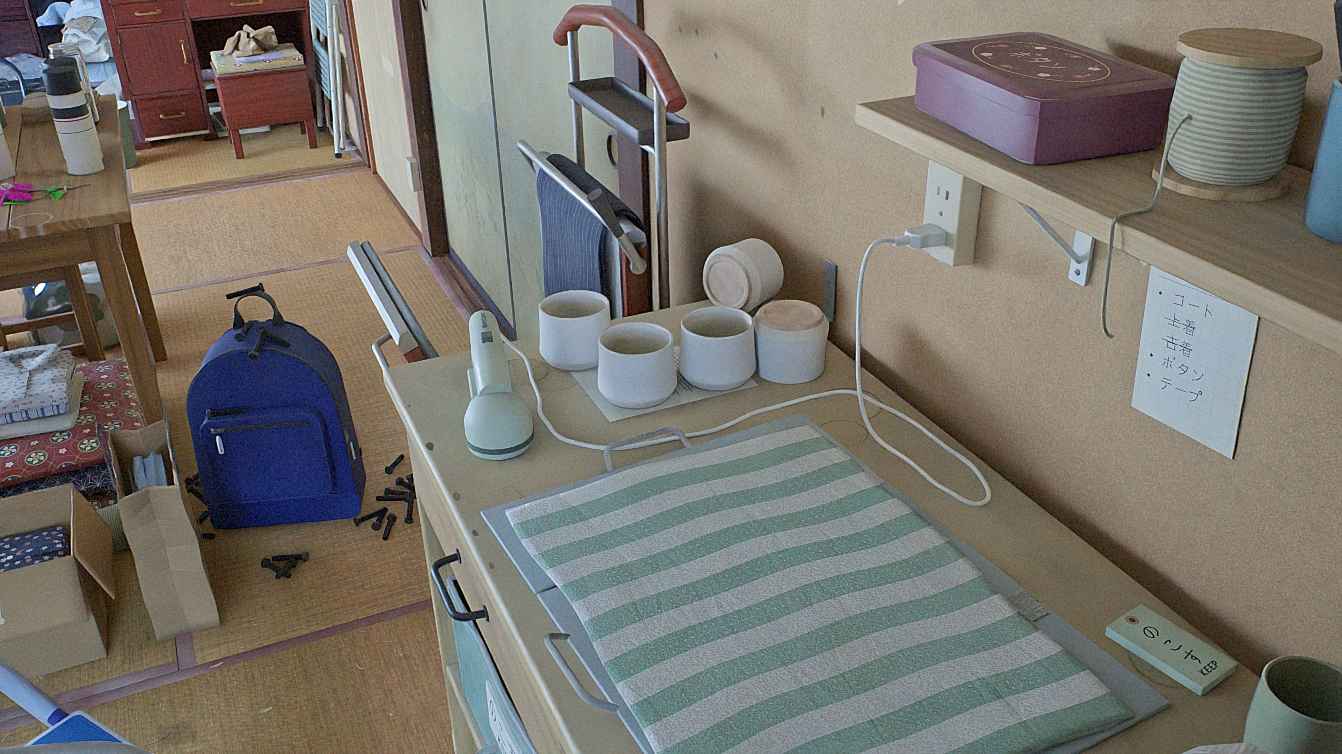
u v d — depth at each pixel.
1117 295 0.975
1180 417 0.938
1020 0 1.005
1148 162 0.800
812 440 1.167
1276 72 0.700
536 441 1.195
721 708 0.849
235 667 2.060
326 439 2.330
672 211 1.821
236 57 4.463
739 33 1.489
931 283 1.219
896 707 0.848
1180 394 0.932
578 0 2.032
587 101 1.618
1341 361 0.794
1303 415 0.832
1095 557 1.011
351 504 2.429
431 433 1.212
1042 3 0.981
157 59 4.590
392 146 3.982
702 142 1.664
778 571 0.989
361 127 4.411
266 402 2.282
